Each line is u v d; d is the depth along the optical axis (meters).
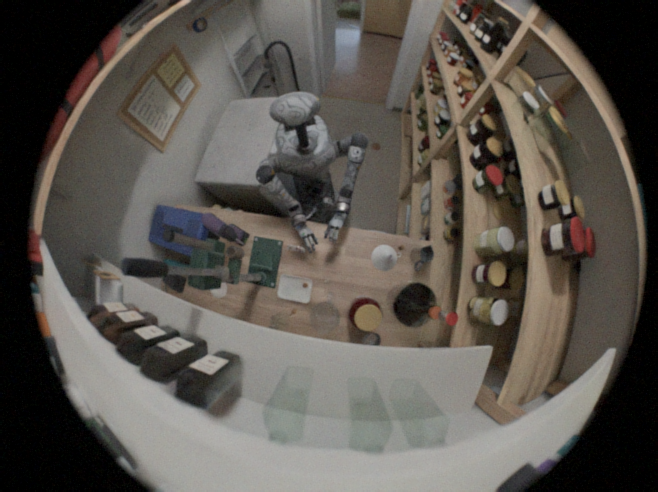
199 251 0.439
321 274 0.944
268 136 1.081
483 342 0.620
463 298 0.647
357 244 0.964
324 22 1.170
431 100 1.168
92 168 0.342
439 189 1.063
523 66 0.450
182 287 0.895
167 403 0.054
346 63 2.222
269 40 1.188
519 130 0.391
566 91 0.235
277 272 0.933
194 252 0.438
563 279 0.328
